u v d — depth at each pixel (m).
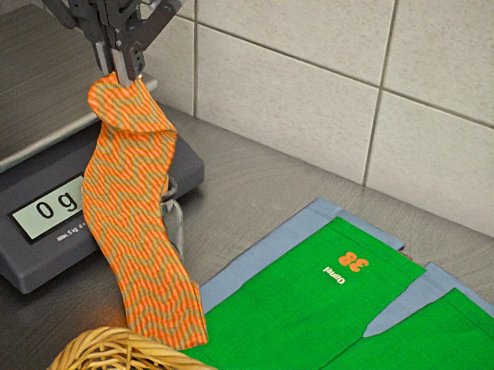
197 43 0.933
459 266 0.830
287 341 0.751
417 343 0.753
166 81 0.989
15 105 0.855
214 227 0.860
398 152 0.868
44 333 0.760
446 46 0.778
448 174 0.850
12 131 0.826
